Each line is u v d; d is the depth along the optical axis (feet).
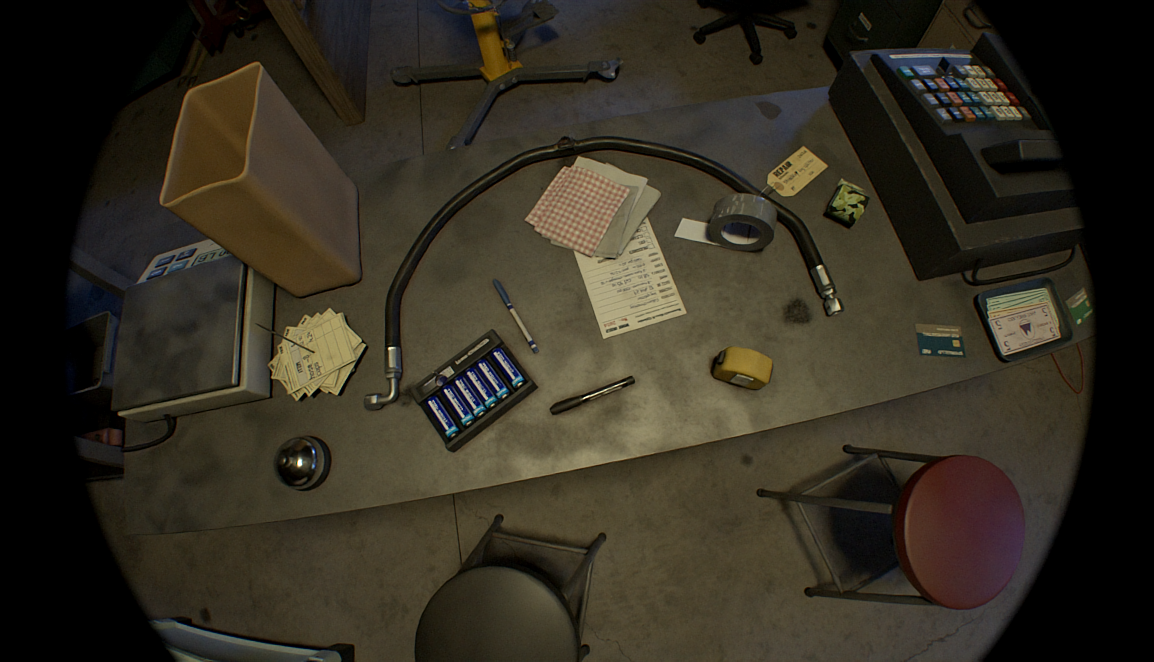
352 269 2.386
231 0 7.912
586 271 2.438
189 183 1.746
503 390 2.147
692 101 6.731
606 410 2.196
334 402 2.281
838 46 6.358
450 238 2.555
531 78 6.763
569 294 2.404
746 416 2.151
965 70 2.210
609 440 2.150
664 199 2.562
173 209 1.593
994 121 2.030
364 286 2.487
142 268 6.385
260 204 1.724
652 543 4.815
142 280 2.366
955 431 4.974
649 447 2.130
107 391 4.595
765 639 4.429
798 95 2.773
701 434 2.136
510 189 2.640
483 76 6.860
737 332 2.287
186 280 2.245
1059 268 2.286
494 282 2.416
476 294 2.433
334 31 6.137
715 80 6.856
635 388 2.223
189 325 2.155
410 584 4.792
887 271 2.351
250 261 2.041
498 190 2.642
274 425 2.257
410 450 2.184
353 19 6.973
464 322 2.385
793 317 2.296
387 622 4.668
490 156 2.727
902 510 2.795
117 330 4.757
